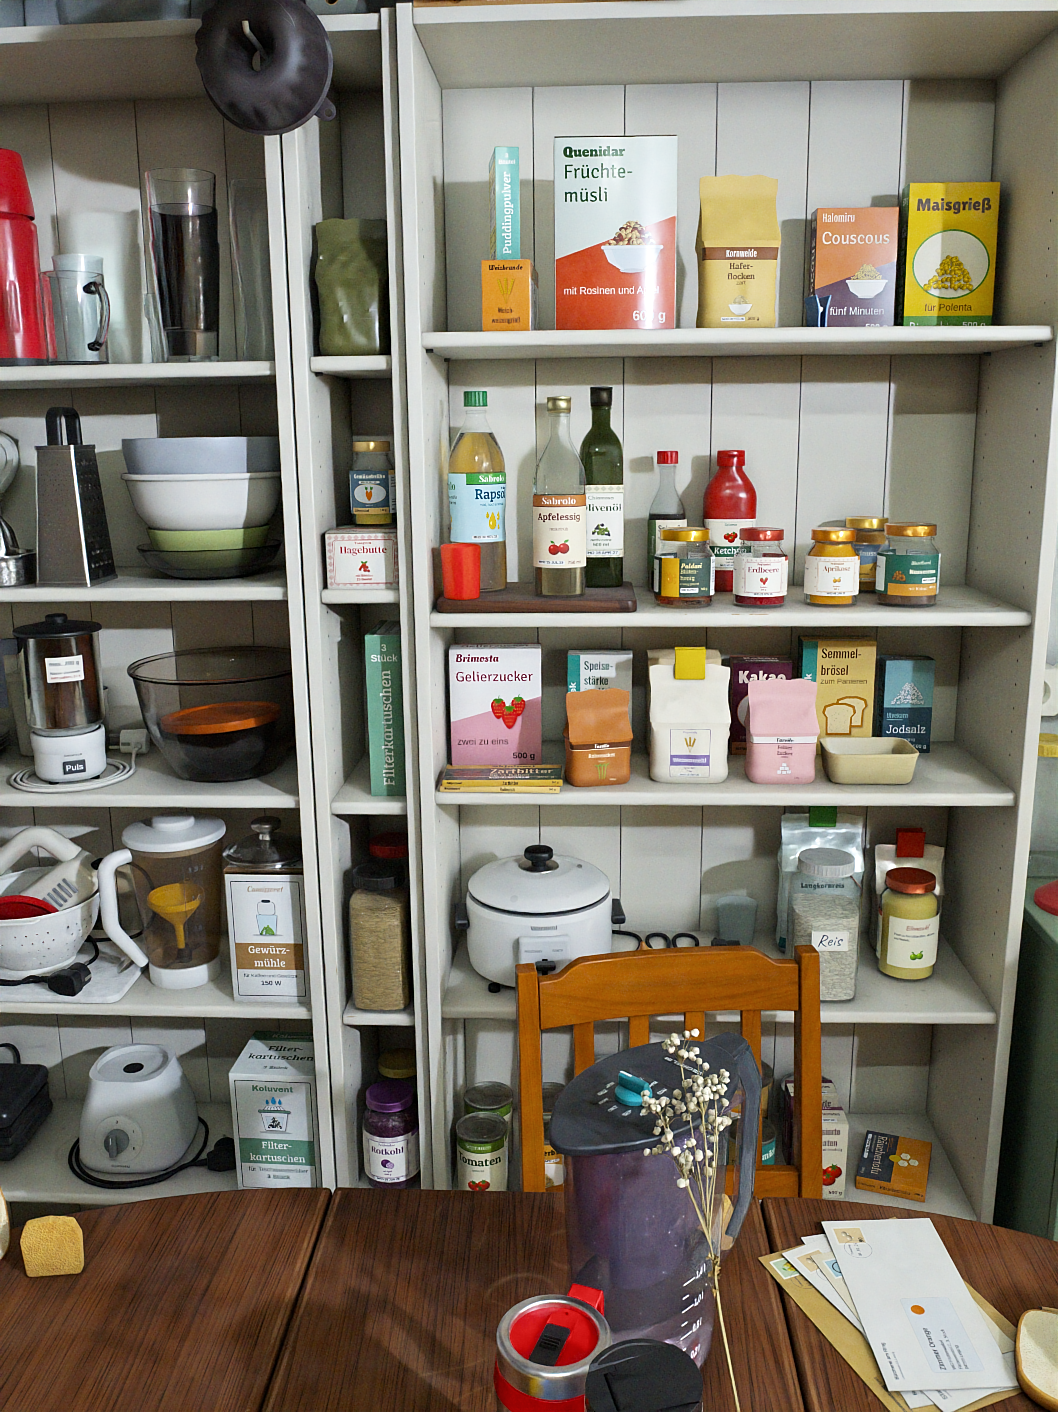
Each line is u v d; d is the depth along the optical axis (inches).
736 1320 41.88
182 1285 43.86
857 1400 38.22
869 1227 46.31
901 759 62.44
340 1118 67.56
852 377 67.30
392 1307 42.73
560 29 55.25
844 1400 38.23
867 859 73.68
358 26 54.90
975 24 54.68
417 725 62.15
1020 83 60.01
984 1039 66.05
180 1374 39.61
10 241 62.43
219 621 72.32
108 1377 39.47
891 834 73.24
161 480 60.89
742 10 53.41
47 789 64.61
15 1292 43.48
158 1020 78.63
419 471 58.58
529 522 70.05
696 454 68.70
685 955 60.58
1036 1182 63.05
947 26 54.98
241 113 53.55
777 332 56.72
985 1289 43.11
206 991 68.61
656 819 73.77
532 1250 45.69
